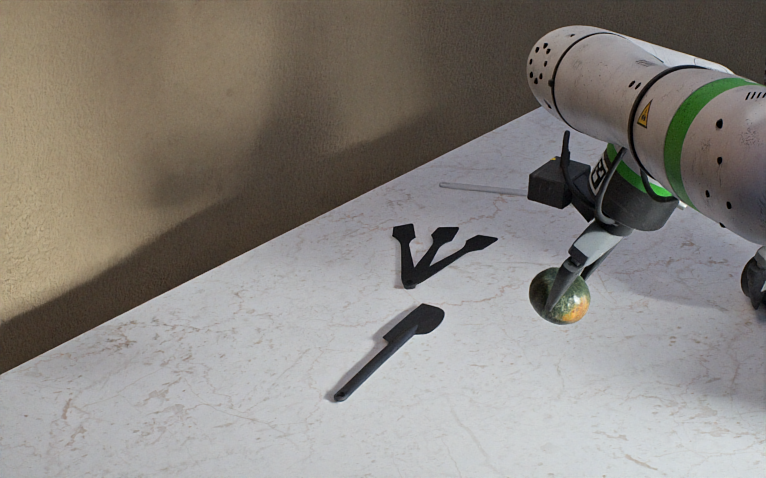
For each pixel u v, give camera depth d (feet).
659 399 7.590
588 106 5.765
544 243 8.831
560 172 6.693
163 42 9.194
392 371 7.857
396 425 7.490
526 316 8.228
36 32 8.557
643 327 8.108
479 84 11.281
